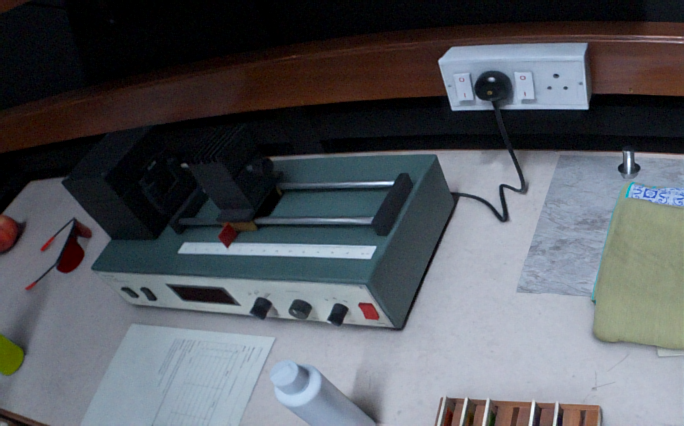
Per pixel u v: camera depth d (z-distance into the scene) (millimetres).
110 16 624
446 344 672
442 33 684
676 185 832
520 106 705
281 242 632
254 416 610
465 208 815
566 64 644
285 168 725
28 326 701
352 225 644
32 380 633
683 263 703
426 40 674
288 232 642
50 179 987
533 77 664
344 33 731
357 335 682
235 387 633
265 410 615
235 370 648
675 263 703
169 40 714
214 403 618
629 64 684
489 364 655
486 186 843
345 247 619
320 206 669
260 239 638
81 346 674
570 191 829
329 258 612
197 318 704
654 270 689
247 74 703
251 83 719
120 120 773
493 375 646
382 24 720
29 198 947
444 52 679
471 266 746
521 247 764
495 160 882
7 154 911
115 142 586
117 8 639
